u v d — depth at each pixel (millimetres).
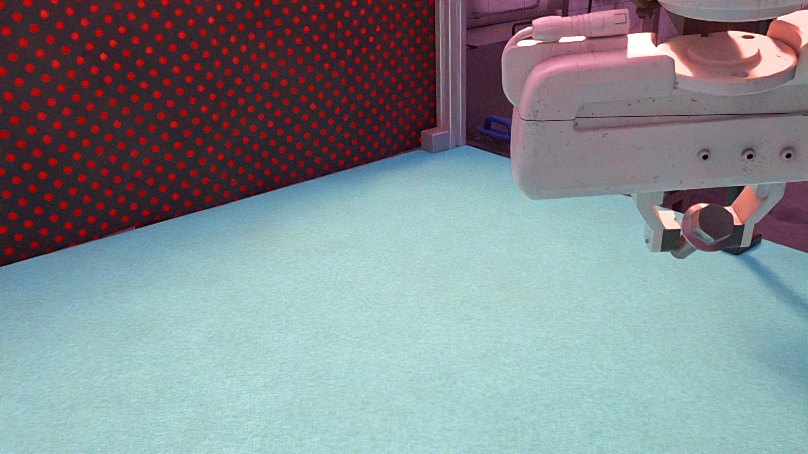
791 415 595
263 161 1112
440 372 668
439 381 655
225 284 844
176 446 586
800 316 736
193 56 985
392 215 1020
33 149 895
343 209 1047
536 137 341
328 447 578
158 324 765
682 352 684
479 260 879
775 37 339
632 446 568
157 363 697
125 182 988
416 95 1270
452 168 1198
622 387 638
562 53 331
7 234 910
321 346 715
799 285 796
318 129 1152
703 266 845
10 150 882
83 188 948
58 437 601
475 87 2203
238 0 1007
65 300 821
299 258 901
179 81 986
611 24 320
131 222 1011
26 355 718
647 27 2304
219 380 668
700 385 637
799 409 602
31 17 848
